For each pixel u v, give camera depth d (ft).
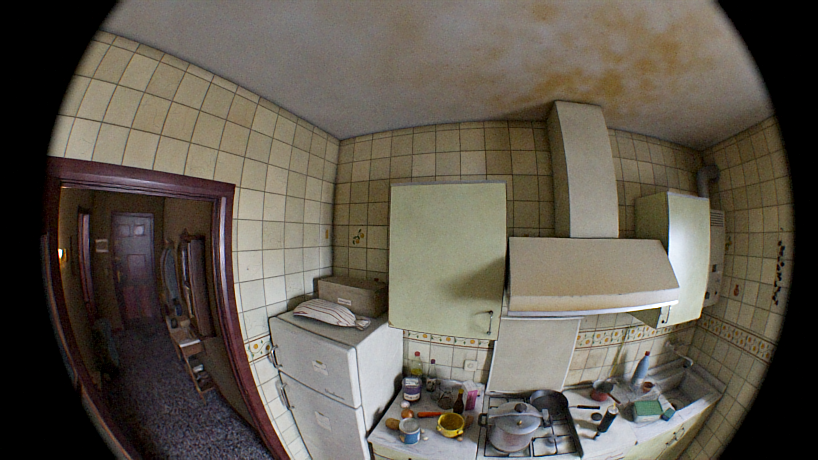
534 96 2.724
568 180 2.654
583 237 2.573
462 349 3.871
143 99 0.709
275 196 3.239
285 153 3.352
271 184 3.133
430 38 1.843
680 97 1.114
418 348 4.154
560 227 3.068
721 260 1.244
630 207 2.849
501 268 2.725
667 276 1.613
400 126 4.258
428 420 2.865
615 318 2.877
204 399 3.262
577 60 1.661
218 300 2.233
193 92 1.412
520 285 2.342
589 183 2.538
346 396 2.403
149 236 5.952
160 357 3.723
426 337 4.106
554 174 3.283
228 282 2.329
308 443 2.830
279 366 2.790
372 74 2.530
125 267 4.055
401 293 3.160
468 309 2.847
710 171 1.480
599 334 2.976
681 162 2.211
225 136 2.139
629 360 2.612
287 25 1.348
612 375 2.728
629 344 2.675
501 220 2.738
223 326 2.235
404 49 2.043
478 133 3.851
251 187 2.744
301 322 3.018
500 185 2.745
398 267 3.181
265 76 2.118
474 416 2.896
